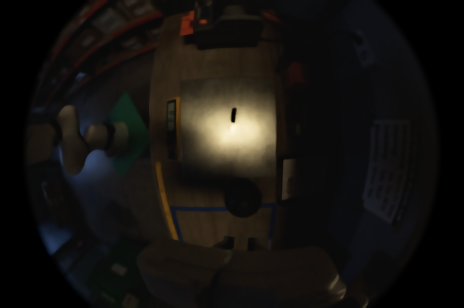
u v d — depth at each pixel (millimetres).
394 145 172
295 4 417
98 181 1335
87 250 1003
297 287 58
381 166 227
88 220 1435
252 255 114
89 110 1185
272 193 462
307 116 381
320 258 88
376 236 183
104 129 390
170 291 57
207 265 94
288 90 411
